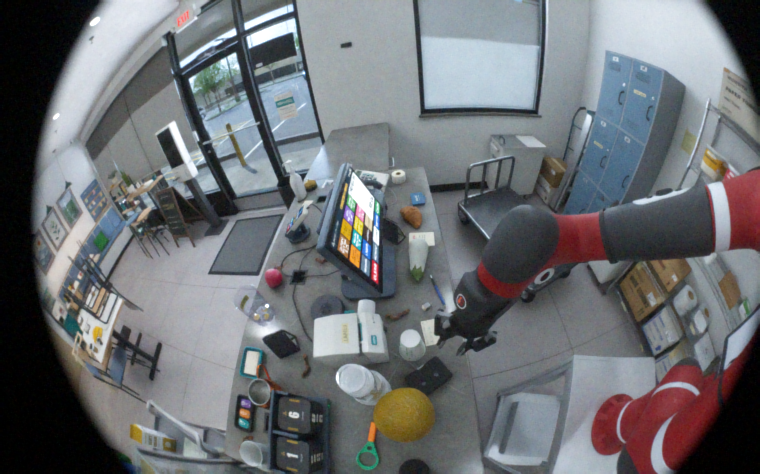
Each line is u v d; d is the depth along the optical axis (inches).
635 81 32.51
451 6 56.49
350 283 31.44
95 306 25.49
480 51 68.10
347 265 20.19
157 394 31.83
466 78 75.70
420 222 39.75
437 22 60.97
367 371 15.39
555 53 62.59
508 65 71.13
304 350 24.74
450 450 15.02
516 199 81.16
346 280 31.86
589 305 55.91
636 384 12.94
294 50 62.43
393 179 50.31
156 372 38.62
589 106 70.66
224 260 83.90
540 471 23.90
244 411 17.05
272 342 22.52
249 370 21.40
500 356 51.17
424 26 62.06
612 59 37.58
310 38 59.20
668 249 5.93
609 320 49.83
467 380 21.00
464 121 84.79
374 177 50.48
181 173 76.04
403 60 68.19
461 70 73.56
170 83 54.28
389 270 32.70
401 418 14.68
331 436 16.59
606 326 48.76
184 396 36.39
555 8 49.16
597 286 60.08
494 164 89.54
